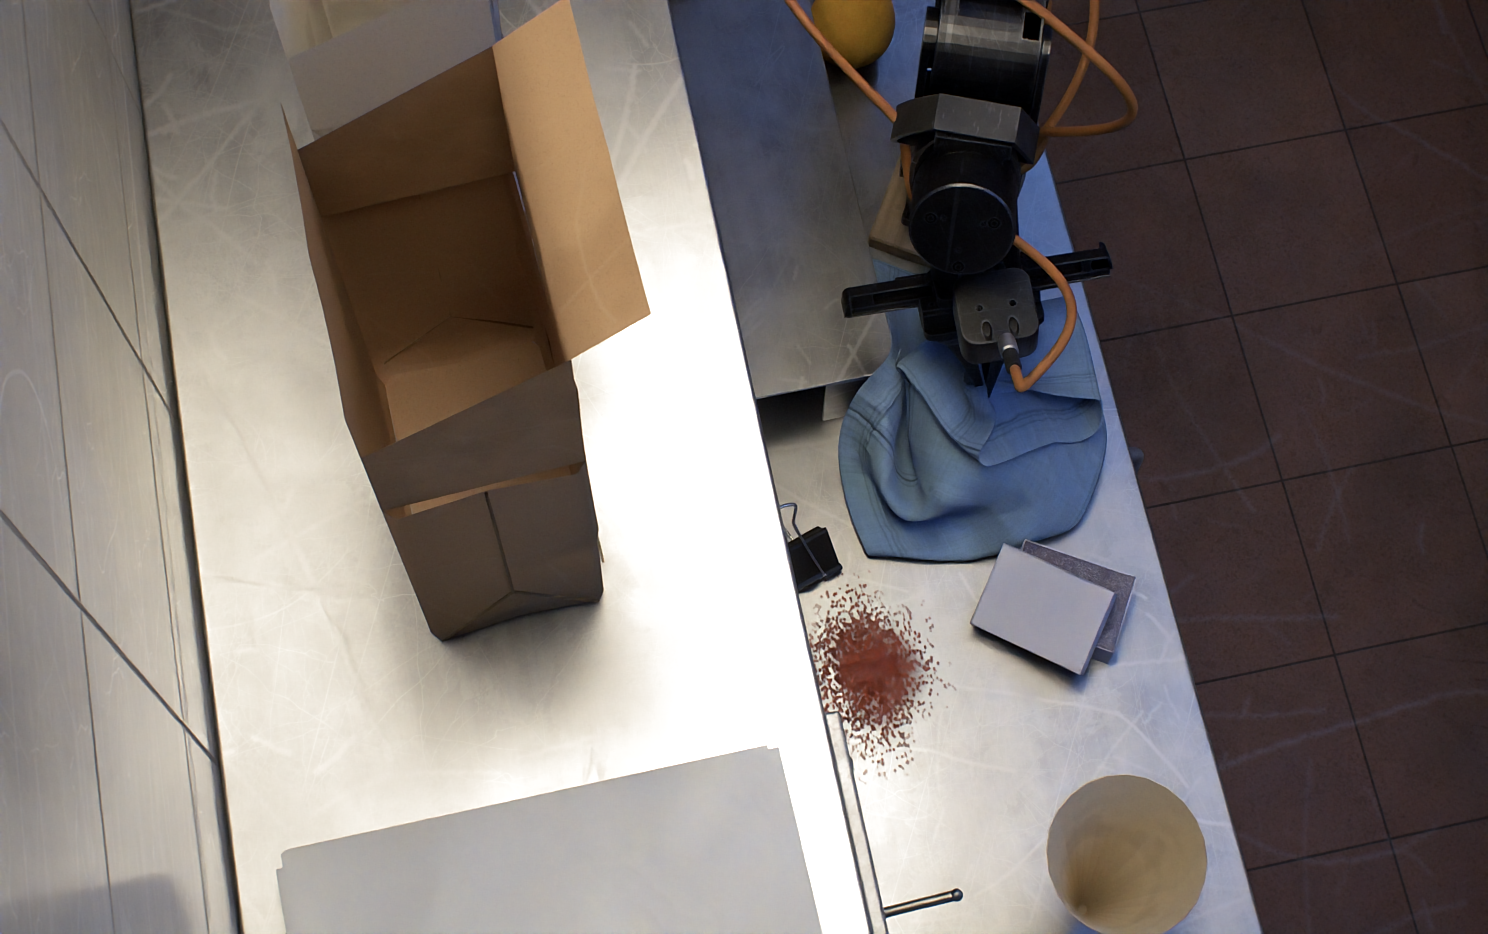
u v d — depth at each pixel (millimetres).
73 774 669
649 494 958
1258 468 2506
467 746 919
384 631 936
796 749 920
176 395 974
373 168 815
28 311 722
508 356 980
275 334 984
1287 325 2568
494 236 894
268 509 955
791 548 1491
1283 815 2368
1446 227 2614
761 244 1528
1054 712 1481
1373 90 2678
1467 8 2720
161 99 1025
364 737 920
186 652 895
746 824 896
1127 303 2577
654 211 1006
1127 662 1493
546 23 750
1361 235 2610
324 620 938
